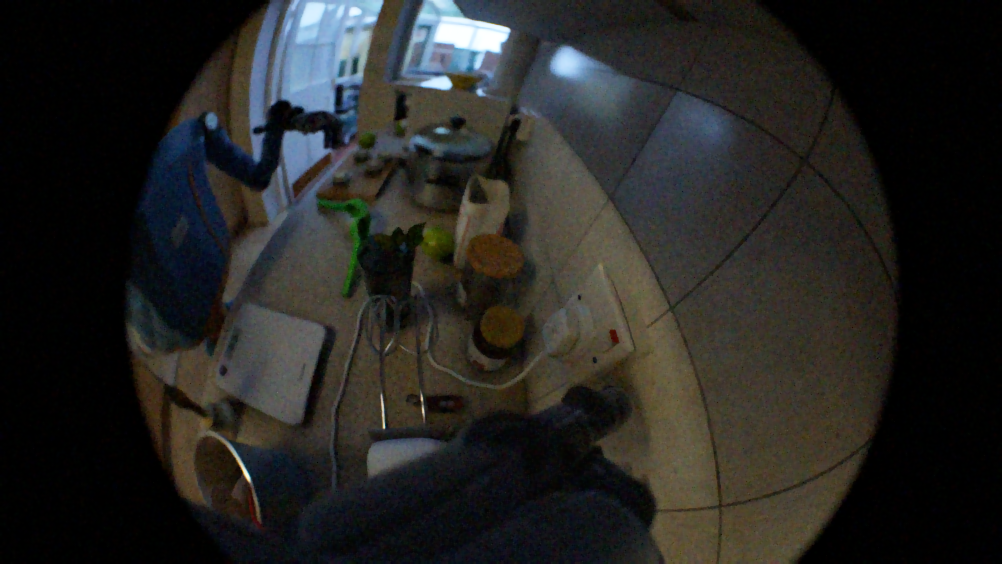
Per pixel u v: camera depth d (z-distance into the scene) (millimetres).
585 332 193
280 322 280
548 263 386
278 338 266
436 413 323
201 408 98
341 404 275
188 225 131
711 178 122
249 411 190
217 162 204
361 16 1216
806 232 56
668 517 101
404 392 324
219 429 121
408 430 163
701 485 91
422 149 452
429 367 361
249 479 74
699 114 119
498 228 422
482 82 933
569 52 383
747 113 76
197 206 154
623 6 117
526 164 596
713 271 125
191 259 158
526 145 628
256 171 359
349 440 251
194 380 452
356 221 405
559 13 227
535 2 198
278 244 367
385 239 263
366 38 2289
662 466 128
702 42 79
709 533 64
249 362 218
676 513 97
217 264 257
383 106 919
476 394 361
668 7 71
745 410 85
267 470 113
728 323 110
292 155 1239
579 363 211
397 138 807
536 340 387
